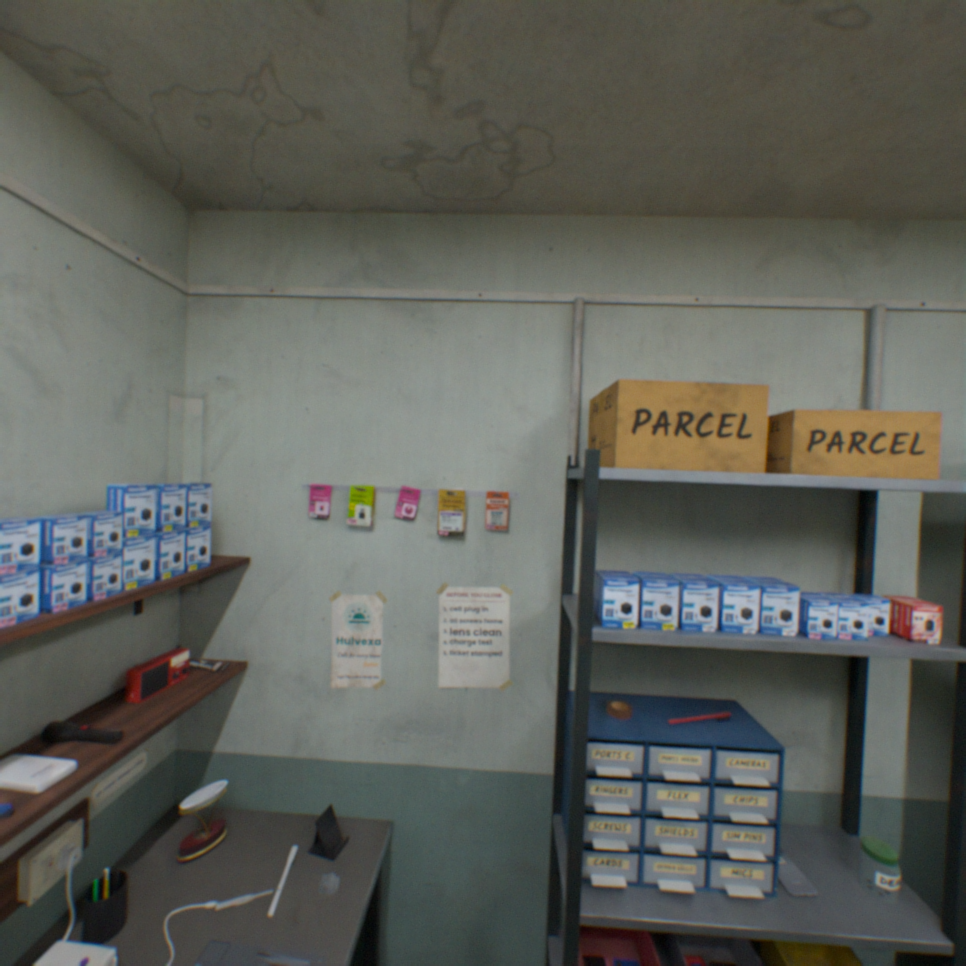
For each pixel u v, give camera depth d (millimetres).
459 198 1190
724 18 706
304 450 1291
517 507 1267
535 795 1280
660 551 1252
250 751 1315
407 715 1292
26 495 883
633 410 954
